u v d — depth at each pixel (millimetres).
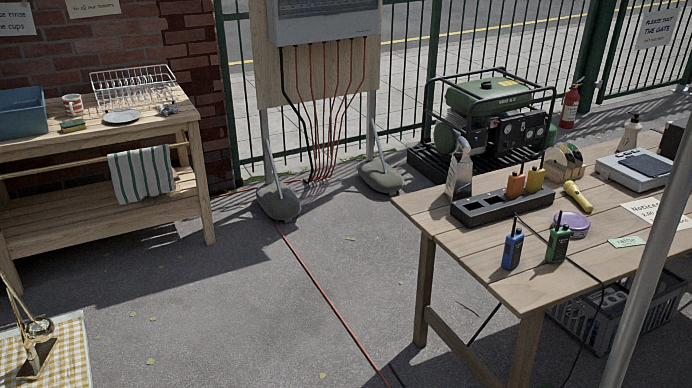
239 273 2831
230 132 3429
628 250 1749
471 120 3273
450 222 1889
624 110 4796
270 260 2926
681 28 7283
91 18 2790
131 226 2799
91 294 2694
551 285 1598
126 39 2903
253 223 3241
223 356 2341
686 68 5072
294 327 2490
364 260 2925
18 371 1301
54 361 1326
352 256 2956
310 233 3148
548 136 3755
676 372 2275
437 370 2273
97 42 2848
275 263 2903
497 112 3443
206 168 3441
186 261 2921
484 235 1821
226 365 2298
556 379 2237
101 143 2546
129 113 2634
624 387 2206
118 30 2866
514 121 3473
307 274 2822
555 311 2566
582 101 4697
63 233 2659
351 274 2821
